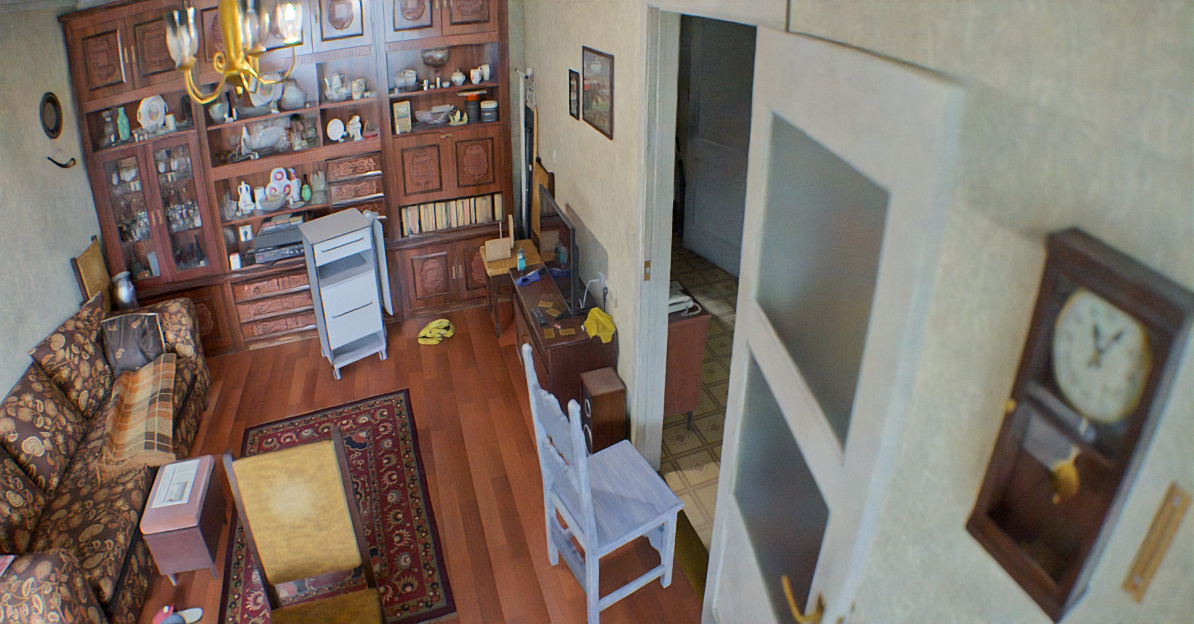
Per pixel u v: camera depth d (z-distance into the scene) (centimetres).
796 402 141.3
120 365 283.5
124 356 283.0
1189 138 60.9
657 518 237.0
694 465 331.3
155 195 348.4
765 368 163.6
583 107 327.3
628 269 295.2
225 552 253.7
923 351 122.0
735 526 194.0
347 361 386.0
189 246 372.8
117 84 310.9
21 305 239.2
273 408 355.2
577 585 261.6
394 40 388.4
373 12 375.3
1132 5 65.9
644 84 246.6
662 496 247.0
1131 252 72.9
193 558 228.7
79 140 314.4
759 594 168.3
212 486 252.0
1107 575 79.2
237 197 406.8
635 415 307.9
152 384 282.9
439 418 358.9
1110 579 78.5
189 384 311.5
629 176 278.9
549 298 349.0
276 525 172.2
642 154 258.1
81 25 285.5
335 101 395.3
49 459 207.9
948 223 111.1
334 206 410.0
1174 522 66.6
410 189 431.3
